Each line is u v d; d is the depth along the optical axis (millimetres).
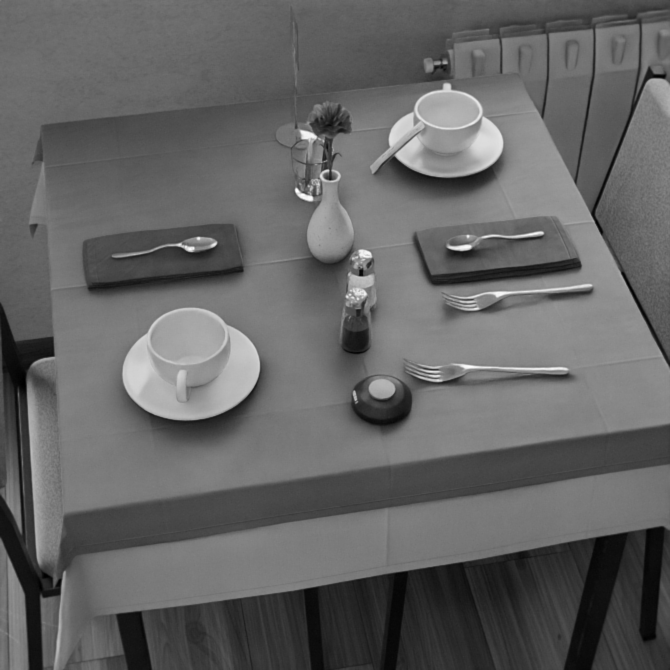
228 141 1862
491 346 1575
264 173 1811
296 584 1549
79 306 1625
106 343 1579
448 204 1763
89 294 1640
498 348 1573
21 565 1685
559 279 1659
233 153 1843
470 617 2182
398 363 1555
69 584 1461
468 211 1753
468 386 1529
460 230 1708
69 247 1702
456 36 2153
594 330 1594
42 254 2391
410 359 1560
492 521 1552
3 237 2346
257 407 1506
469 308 1617
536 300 1631
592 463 1507
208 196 1776
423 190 1784
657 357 1562
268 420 1492
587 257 1688
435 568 2251
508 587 2223
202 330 1538
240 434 1478
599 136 2278
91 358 1562
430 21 2192
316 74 2224
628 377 1539
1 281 2418
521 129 1882
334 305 1625
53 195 1778
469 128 1770
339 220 1631
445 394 1520
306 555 1524
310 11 2135
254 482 1429
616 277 1661
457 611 2190
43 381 1935
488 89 1952
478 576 2239
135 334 1590
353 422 1490
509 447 1465
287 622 2175
